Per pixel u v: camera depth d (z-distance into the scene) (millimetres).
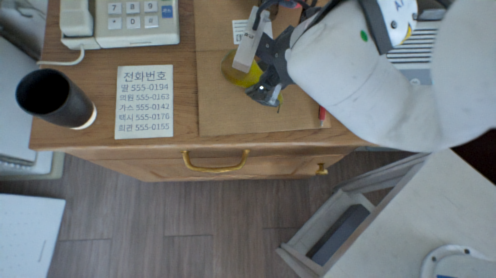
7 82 1015
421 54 796
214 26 630
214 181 1276
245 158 665
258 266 1201
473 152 1114
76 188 1263
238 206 1253
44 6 976
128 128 580
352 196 1121
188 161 662
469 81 170
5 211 940
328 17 316
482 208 572
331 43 284
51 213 1143
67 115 500
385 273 543
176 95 598
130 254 1206
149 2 602
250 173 1029
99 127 580
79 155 688
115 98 594
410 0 332
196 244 1217
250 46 451
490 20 159
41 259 1119
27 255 1050
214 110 587
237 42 622
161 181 1164
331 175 1289
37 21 1029
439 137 245
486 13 162
